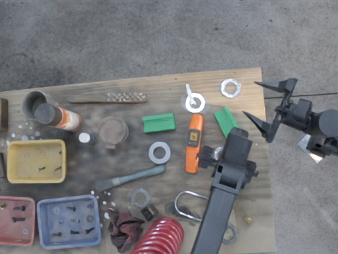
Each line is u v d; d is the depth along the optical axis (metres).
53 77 2.109
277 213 1.865
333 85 1.896
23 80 2.134
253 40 1.978
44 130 1.168
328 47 1.920
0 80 2.155
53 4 2.162
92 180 1.129
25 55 2.150
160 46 2.043
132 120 1.133
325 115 0.725
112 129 1.073
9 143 1.131
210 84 1.113
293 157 1.885
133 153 1.121
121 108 1.141
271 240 1.041
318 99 1.899
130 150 1.123
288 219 1.854
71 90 1.170
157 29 2.057
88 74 2.082
